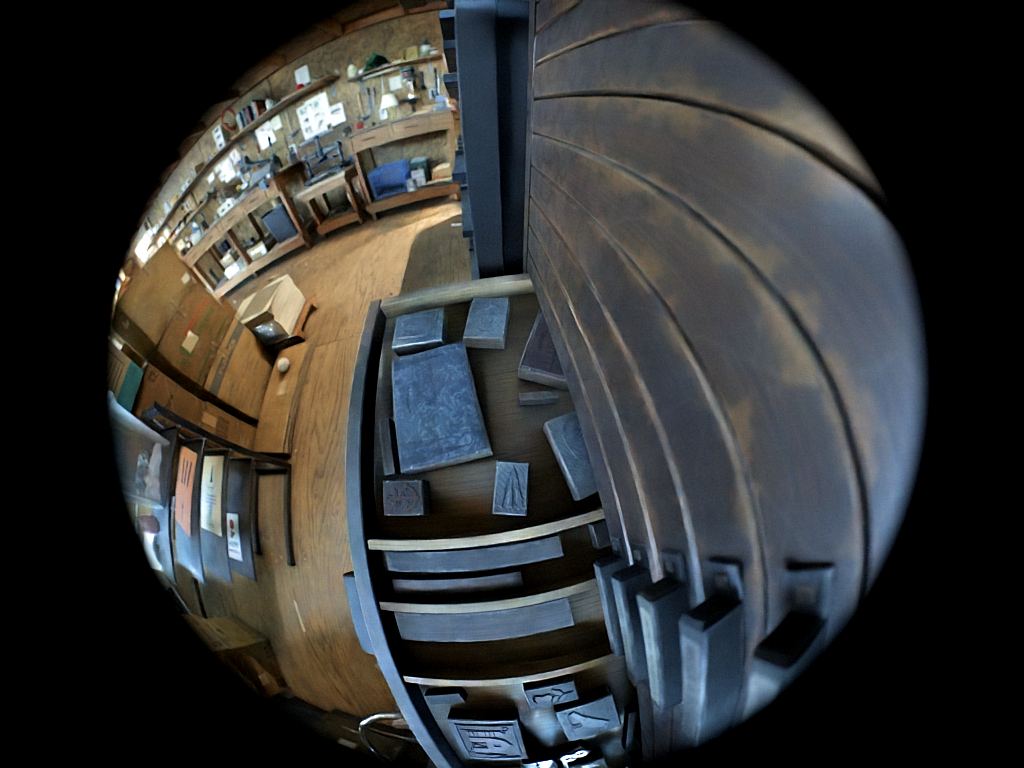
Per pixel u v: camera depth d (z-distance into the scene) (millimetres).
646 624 66
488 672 112
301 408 820
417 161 1519
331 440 762
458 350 271
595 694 89
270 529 533
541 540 183
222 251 1203
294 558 501
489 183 251
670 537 89
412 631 129
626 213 89
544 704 82
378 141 1065
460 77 115
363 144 1036
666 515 94
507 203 297
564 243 175
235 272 1304
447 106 988
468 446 218
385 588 157
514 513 190
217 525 252
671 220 65
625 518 140
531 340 278
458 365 261
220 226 779
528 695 90
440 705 82
